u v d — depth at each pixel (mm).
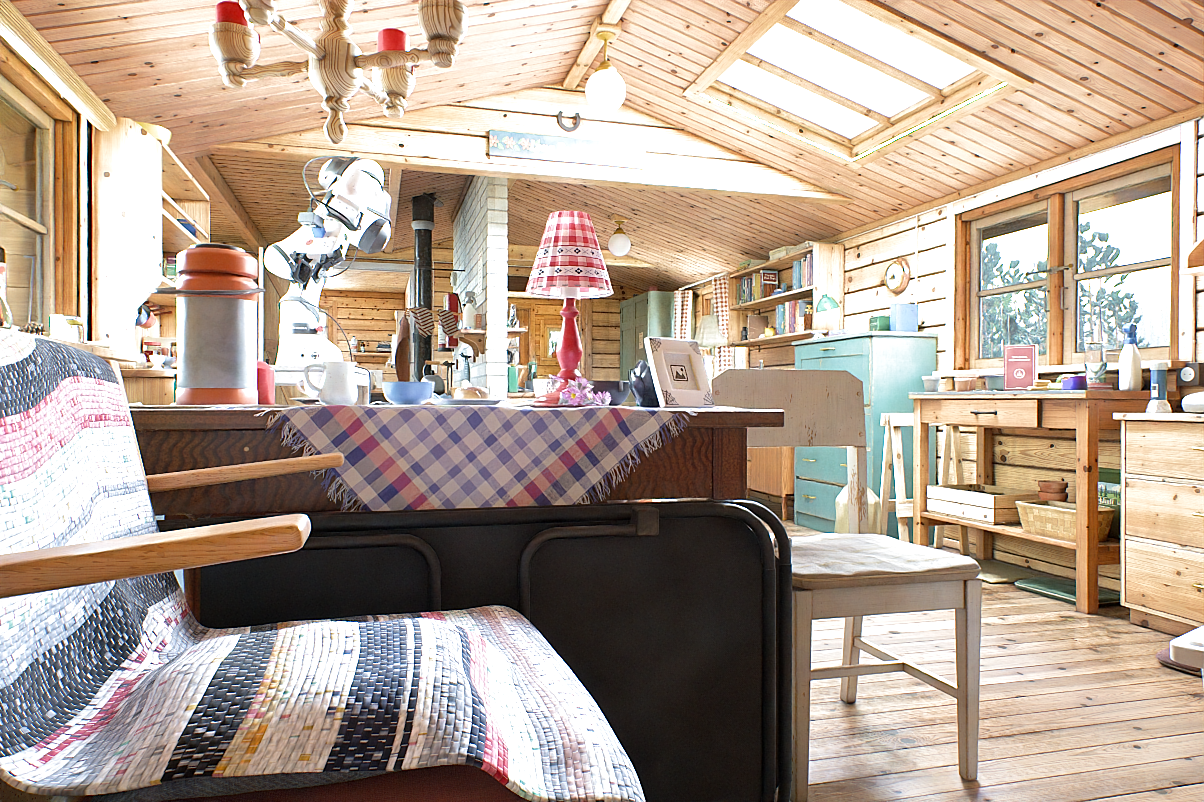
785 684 1361
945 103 3407
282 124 3637
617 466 1370
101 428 856
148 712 590
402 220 6378
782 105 3905
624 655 1264
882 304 4736
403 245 7484
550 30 3415
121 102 2987
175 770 532
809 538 1824
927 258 4354
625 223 6219
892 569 1553
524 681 785
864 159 4028
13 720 553
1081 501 2903
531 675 811
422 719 588
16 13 2015
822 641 2534
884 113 3715
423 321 5328
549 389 1834
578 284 1572
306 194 5495
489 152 3999
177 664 644
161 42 2637
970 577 1587
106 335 2849
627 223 6205
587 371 8094
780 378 1938
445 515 1179
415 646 681
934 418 3665
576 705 727
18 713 563
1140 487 2708
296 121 3648
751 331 6036
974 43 2934
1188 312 2958
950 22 2858
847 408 1981
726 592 1312
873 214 4702
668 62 3672
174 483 1024
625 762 640
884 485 3993
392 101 1666
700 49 3487
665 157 4273
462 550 1194
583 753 637
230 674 616
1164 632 2661
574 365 1640
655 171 4258
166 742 549
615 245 6027
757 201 5010
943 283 4232
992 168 3788
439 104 3943
